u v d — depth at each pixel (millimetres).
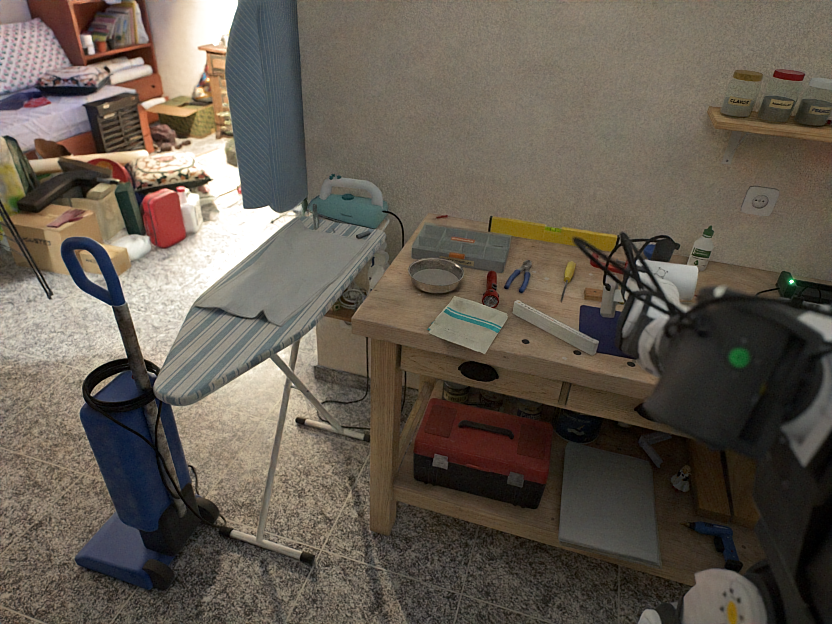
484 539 1908
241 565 1788
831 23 1387
